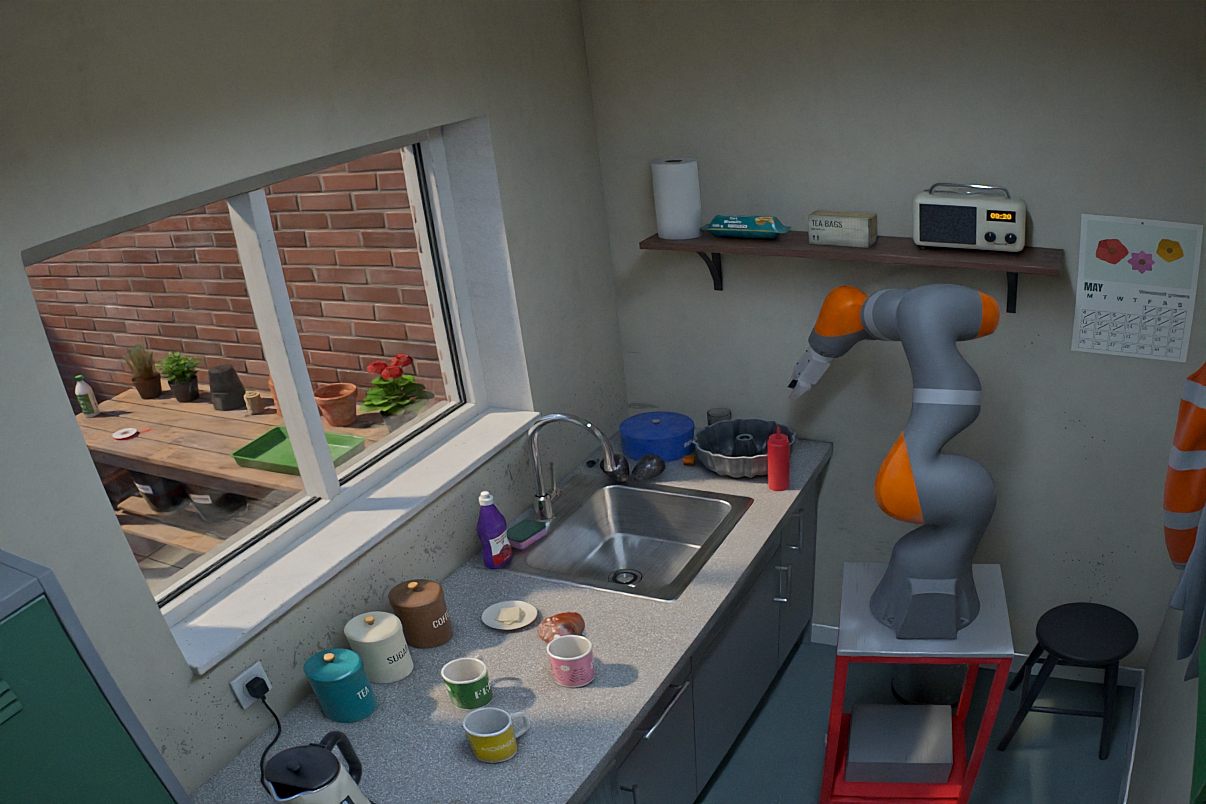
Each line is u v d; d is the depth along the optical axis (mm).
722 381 2844
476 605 2170
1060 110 2040
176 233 3533
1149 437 2337
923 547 1967
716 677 2314
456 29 1996
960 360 1876
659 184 2443
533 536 2393
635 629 2037
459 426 2495
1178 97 1886
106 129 1309
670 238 2505
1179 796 1577
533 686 1884
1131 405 2321
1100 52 1920
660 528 2643
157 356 3956
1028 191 2180
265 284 1858
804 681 2997
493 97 2165
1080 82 1981
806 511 2792
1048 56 1984
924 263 2200
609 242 2770
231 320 3629
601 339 2815
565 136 2470
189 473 3247
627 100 2518
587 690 1859
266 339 1935
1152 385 2268
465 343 2462
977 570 2202
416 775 1656
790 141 2388
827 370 2678
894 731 2336
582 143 2551
